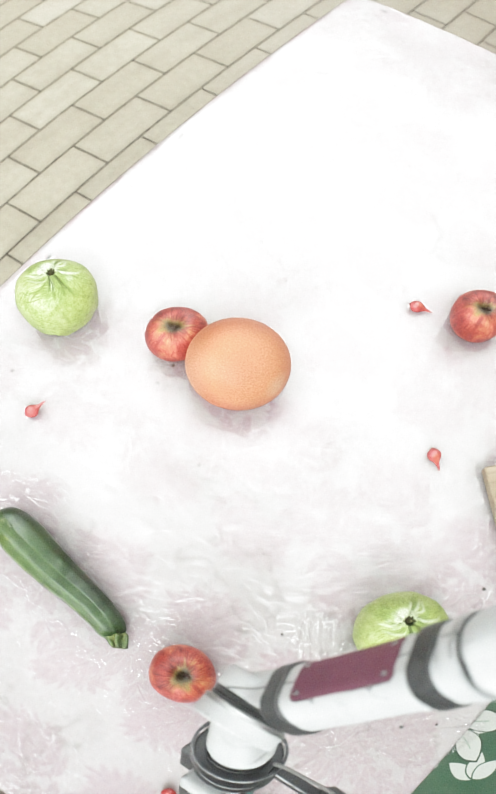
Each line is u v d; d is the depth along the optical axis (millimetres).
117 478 858
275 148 1030
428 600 732
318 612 806
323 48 1112
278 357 819
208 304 939
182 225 981
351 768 738
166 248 968
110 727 753
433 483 860
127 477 859
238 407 834
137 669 779
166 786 728
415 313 938
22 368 906
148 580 817
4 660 778
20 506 844
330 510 848
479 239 980
